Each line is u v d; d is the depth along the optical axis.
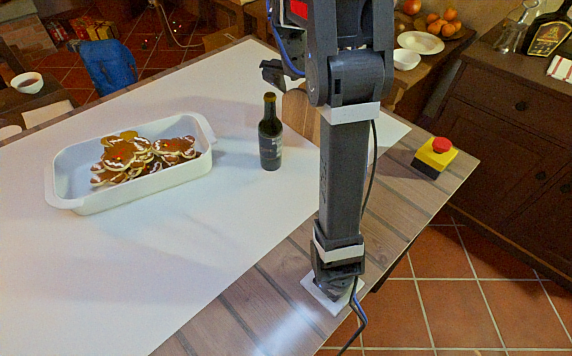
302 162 0.758
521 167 1.324
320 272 0.486
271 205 0.677
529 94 1.155
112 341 0.506
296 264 0.595
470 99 1.317
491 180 1.452
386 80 0.336
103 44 1.966
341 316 0.536
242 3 1.758
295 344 0.508
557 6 1.295
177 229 0.638
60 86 1.174
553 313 1.423
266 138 0.652
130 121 0.847
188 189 0.703
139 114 0.866
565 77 1.106
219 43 2.539
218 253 0.605
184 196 0.690
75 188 0.680
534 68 1.157
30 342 0.504
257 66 1.025
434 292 1.478
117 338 0.509
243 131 0.826
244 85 0.957
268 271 0.585
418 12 1.658
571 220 1.295
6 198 0.682
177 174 0.667
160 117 0.858
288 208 0.673
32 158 0.757
